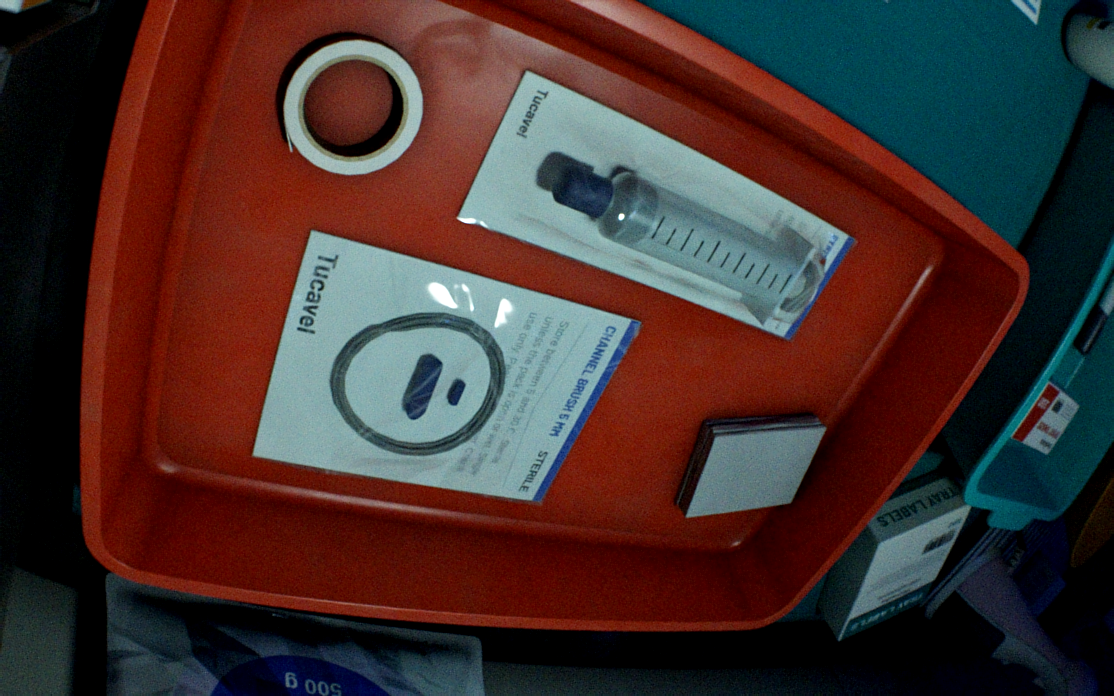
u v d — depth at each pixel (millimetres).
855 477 426
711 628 442
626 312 351
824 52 297
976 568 680
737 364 392
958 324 375
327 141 263
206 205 263
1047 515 498
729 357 387
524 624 380
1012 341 402
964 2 292
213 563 311
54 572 355
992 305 356
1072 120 358
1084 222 353
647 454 415
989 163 361
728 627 448
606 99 284
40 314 268
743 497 440
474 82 266
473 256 311
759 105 249
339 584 339
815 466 453
